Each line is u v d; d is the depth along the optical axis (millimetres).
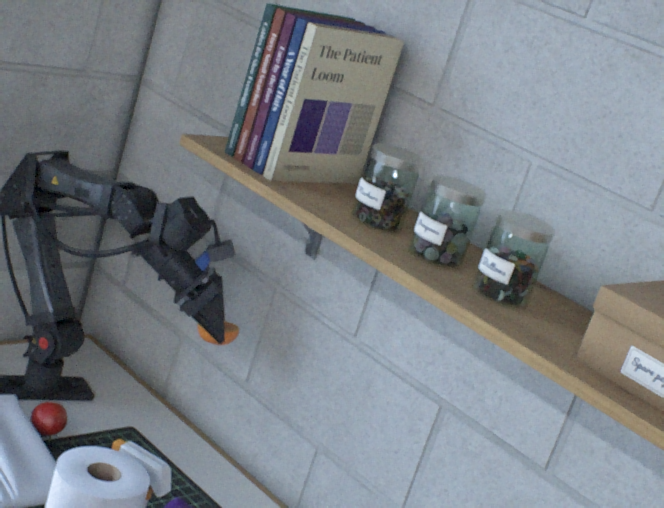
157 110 2296
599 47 1613
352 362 1949
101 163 2359
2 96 2143
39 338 2114
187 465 2091
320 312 1998
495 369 1747
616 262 1603
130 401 2247
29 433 1928
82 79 2242
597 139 1619
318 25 1709
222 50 2158
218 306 1977
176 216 1929
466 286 1567
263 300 2098
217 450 2171
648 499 1578
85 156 2325
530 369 1704
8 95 2151
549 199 1675
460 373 1793
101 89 2281
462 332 1789
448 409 1815
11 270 2128
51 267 2118
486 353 1758
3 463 1840
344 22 1810
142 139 2332
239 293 2142
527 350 1416
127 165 2368
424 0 1826
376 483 1919
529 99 1695
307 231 1980
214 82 2175
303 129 1756
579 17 1637
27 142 2222
